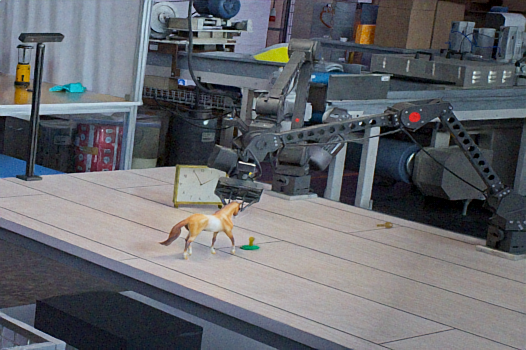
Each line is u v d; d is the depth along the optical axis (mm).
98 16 6314
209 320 2706
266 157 8696
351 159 6844
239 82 6064
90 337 3571
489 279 2984
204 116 6814
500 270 3083
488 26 7877
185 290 2750
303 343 2473
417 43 9545
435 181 6525
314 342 2449
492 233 3255
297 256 3096
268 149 3113
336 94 5534
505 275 3035
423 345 2422
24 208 3463
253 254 3088
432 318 2616
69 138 7078
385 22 9621
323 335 2446
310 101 5570
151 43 6581
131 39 6112
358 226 3503
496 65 6759
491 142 6788
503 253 3223
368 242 3306
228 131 6904
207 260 2997
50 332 3730
